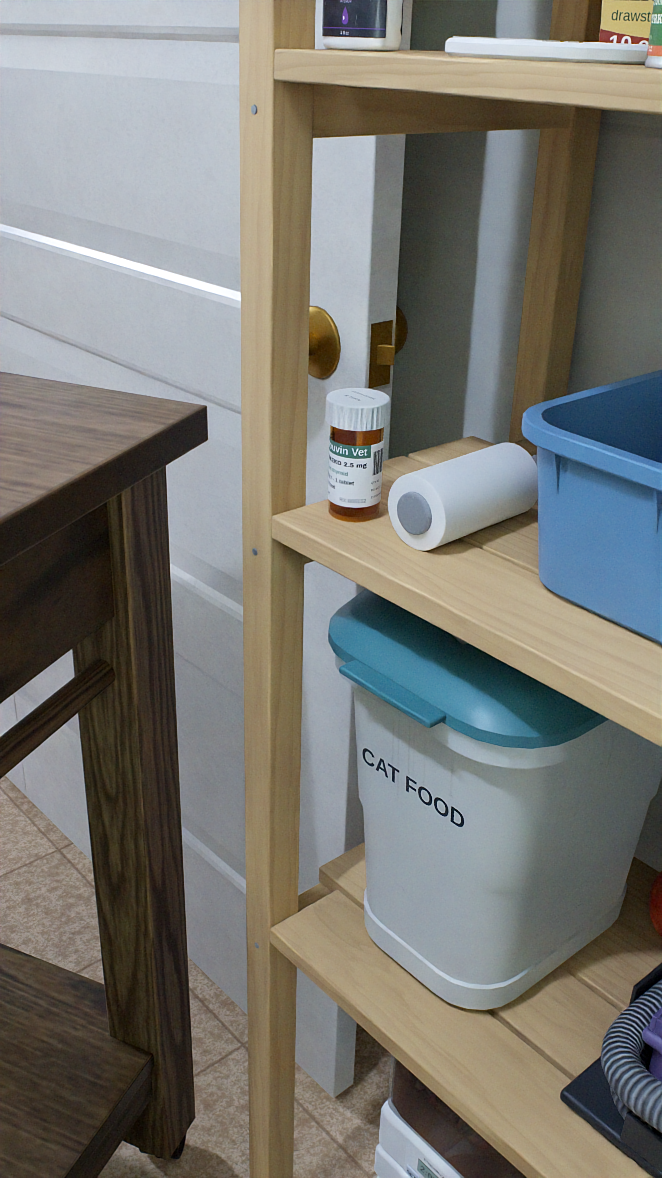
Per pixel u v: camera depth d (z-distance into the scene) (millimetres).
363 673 765
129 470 813
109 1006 1148
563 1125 785
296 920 962
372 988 896
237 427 1110
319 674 1115
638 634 638
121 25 1054
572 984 905
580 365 965
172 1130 1222
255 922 971
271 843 914
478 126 779
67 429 840
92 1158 1079
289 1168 1134
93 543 864
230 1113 1349
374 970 913
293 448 769
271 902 944
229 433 1121
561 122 835
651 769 864
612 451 592
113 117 1112
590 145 860
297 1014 1361
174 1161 1288
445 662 743
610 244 907
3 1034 1167
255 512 790
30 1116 1078
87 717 980
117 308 1205
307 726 1158
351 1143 1317
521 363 946
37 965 1255
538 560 688
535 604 668
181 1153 1293
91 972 1546
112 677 940
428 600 674
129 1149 1300
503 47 552
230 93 967
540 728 702
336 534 751
